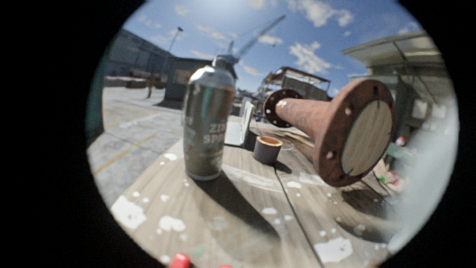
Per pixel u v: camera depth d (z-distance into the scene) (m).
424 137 0.739
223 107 0.131
